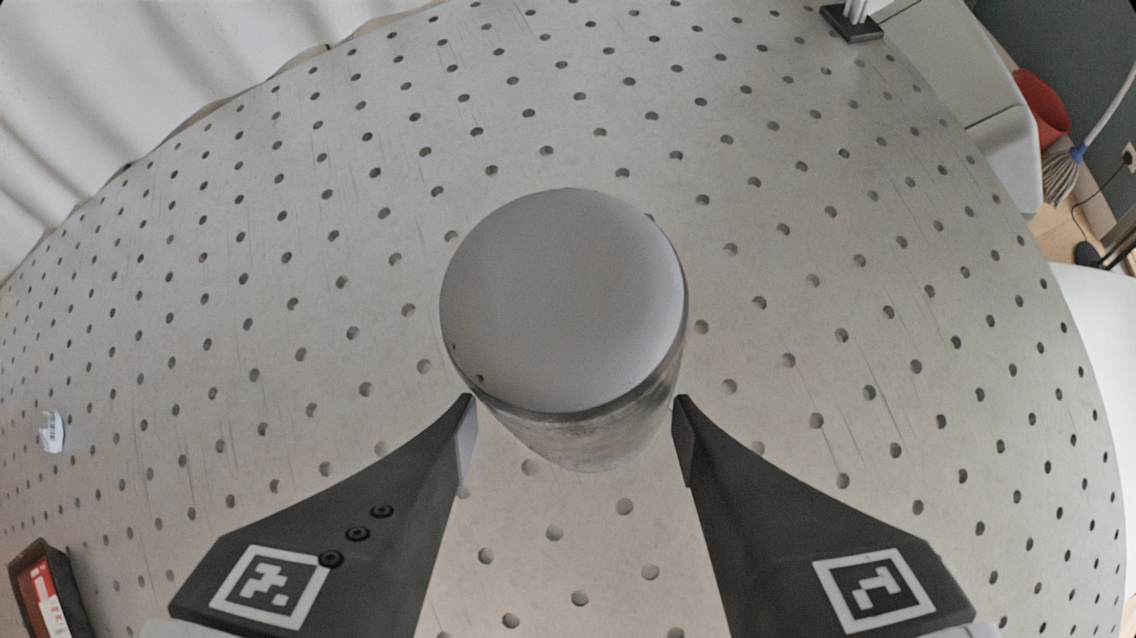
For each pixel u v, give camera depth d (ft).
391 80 1.752
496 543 1.212
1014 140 1.768
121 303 1.562
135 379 1.447
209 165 1.727
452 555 1.208
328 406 1.361
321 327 1.442
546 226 0.451
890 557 0.266
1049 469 1.105
